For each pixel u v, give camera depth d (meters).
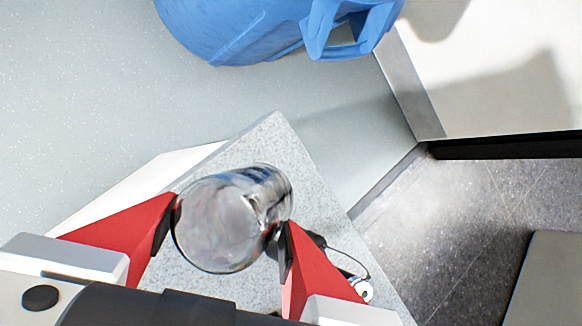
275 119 0.296
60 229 0.762
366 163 1.494
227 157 0.278
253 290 0.288
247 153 0.285
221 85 1.215
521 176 1.972
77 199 1.029
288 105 1.330
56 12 1.003
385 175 1.539
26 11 0.972
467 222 1.777
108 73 1.062
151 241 0.128
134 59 1.094
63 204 1.013
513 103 1.168
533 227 2.026
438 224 1.686
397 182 1.571
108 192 0.896
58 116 1.007
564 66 0.995
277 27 0.830
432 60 1.303
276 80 1.307
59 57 1.007
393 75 1.484
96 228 0.111
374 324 0.099
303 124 1.359
